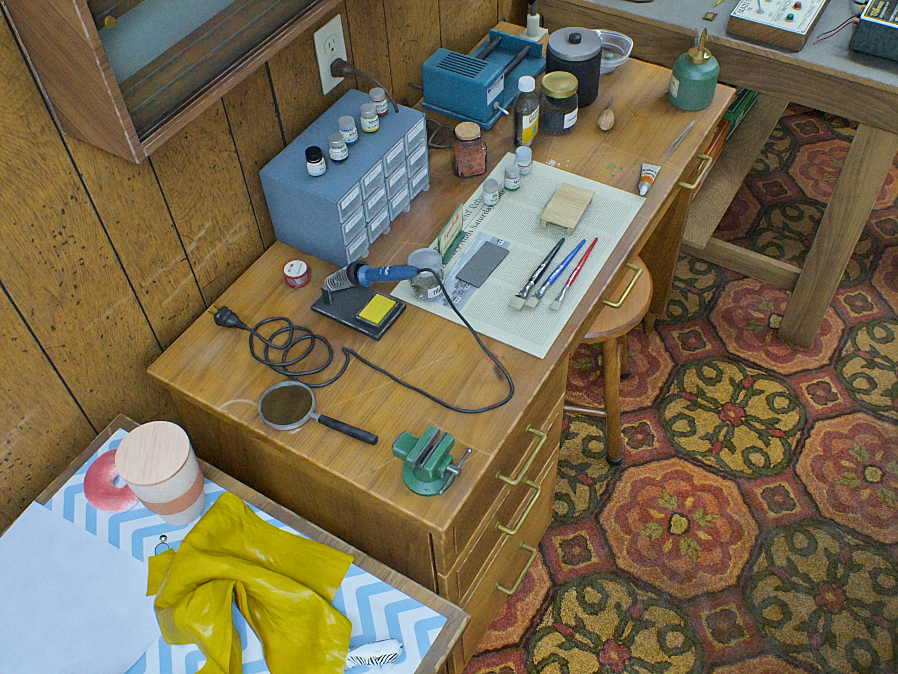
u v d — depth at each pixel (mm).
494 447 1187
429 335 1317
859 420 2084
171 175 1208
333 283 1319
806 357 2211
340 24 1401
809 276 2063
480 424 1212
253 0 1156
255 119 1318
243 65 1056
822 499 1955
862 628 1765
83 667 1024
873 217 2524
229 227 1366
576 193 1469
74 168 1057
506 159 1567
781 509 1944
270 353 1307
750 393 2147
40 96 975
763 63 1729
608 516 1951
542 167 1549
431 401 1240
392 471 1169
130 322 1253
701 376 2186
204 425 1363
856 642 1747
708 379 2179
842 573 1842
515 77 1698
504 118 1649
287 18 1118
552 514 1959
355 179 1326
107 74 884
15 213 1007
